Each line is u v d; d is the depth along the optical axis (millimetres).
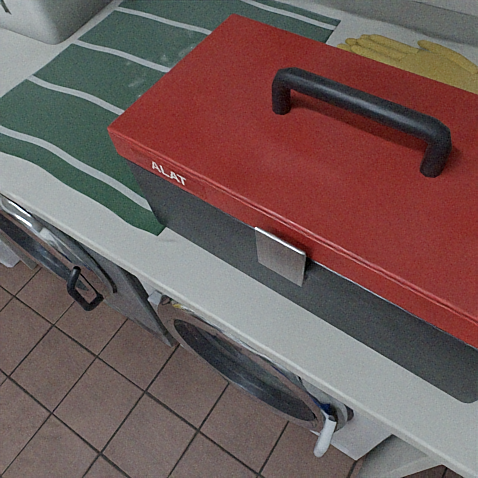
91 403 1351
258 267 464
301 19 754
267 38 472
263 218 370
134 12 814
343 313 422
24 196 609
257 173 378
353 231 339
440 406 421
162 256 537
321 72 436
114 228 566
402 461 669
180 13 799
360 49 675
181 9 805
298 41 464
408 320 352
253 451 1239
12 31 822
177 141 406
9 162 646
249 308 491
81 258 983
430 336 351
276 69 445
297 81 368
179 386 1353
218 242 479
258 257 406
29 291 1577
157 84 450
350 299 388
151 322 1231
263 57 456
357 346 458
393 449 809
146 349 1423
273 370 723
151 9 814
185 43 751
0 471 1276
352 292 374
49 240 944
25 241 1259
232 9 789
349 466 1197
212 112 421
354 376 443
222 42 476
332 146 385
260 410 1294
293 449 1233
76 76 733
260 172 378
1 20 811
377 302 361
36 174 628
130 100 689
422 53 657
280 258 379
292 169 376
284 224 356
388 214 344
